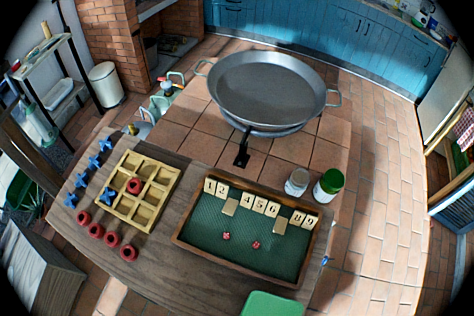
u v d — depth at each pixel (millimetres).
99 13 1230
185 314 456
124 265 508
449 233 1266
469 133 946
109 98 1704
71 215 562
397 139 1759
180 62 2160
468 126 951
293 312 384
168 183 627
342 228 1336
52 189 905
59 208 569
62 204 577
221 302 479
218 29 2443
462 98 1118
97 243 530
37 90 1243
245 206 587
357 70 2178
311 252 519
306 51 2279
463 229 1152
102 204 568
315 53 2252
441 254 1175
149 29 2165
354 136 1736
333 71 2208
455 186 1118
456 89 1191
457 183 1087
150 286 487
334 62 2237
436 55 1437
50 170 1174
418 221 1342
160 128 877
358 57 1989
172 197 619
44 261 706
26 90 1127
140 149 697
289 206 606
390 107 1988
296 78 861
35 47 957
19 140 853
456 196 1060
